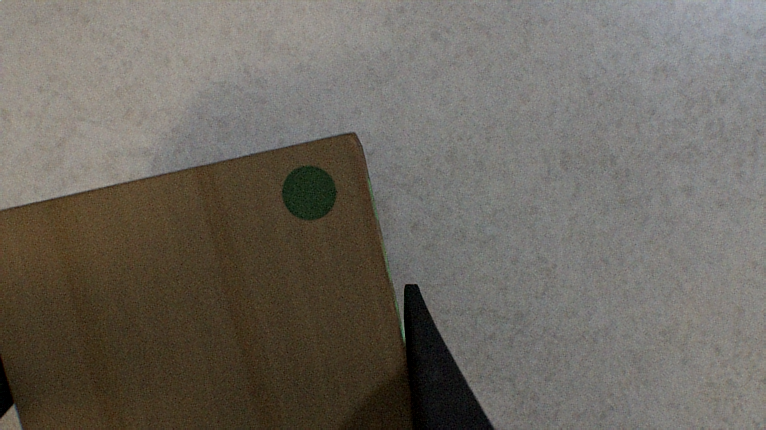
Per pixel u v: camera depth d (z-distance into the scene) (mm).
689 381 223
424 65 211
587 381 222
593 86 212
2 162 212
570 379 222
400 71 211
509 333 220
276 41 209
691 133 214
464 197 215
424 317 145
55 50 208
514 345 221
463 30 210
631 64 212
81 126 211
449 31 210
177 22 208
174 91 210
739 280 220
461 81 212
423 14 209
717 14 211
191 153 212
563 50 211
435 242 217
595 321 220
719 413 224
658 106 213
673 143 215
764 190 217
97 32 208
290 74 210
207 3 208
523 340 221
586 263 218
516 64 211
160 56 209
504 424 223
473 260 218
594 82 212
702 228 218
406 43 210
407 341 146
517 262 218
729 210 217
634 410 224
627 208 217
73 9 207
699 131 214
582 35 211
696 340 222
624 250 218
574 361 222
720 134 215
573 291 219
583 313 220
